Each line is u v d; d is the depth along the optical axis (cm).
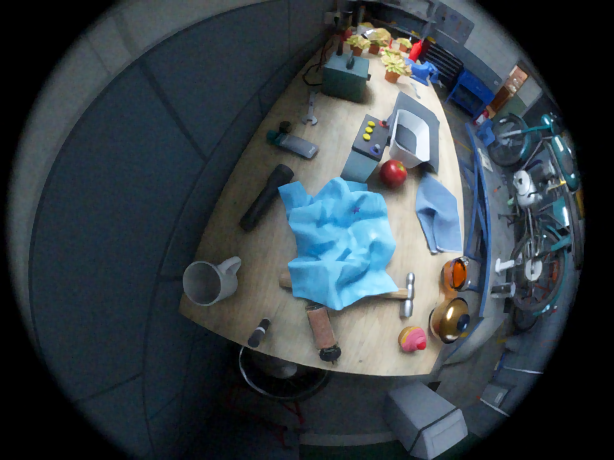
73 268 8.7
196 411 49.0
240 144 42.1
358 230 36.5
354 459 48.8
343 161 43.4
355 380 99.1
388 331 32.5
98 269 12.9
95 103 6.7
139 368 18.8
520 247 59.7
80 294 9.4
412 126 42.4
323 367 30.6
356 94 46.5
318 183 41.7
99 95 6.6
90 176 9.9
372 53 66.9
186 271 27.1
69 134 5.3
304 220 33.4
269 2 17.5
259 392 77.8
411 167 40.2
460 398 72.6
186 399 39.3
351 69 40.0
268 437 69.1
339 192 36.4
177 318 34.4
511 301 54.9
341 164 43.2
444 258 36.6
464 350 77.5
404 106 47.2
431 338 31.0
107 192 12.9
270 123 47.1
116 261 16.1
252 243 38.0
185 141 23.8
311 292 31.6
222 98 27.2
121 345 15.6
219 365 79.6
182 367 37.6
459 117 183.4
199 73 18.5
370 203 35.4
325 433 80.8
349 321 33.5
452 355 80.4
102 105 7.6
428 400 59.8
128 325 18.1
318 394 96.3
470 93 154.9
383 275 33.8
